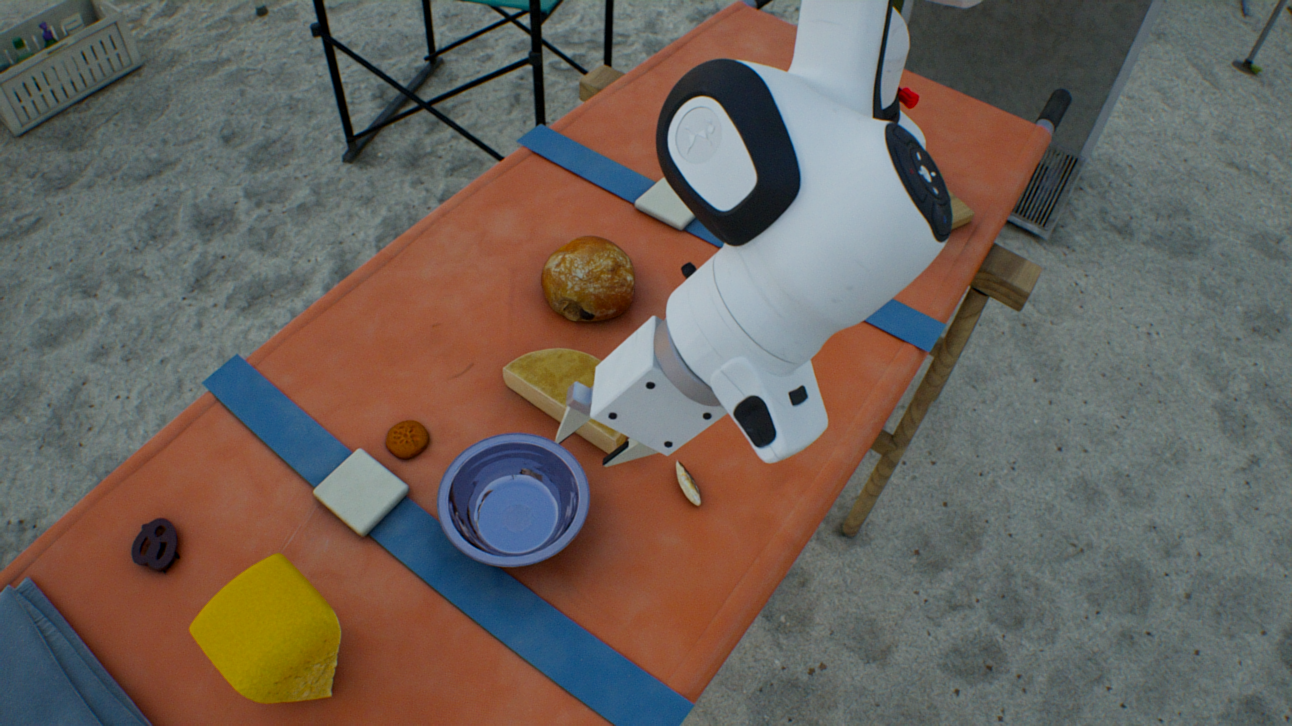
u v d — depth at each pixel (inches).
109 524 27.15
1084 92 57.51
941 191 16.90
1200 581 48.45
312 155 73.94
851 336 33.77
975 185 40.44
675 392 21.07
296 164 73.10
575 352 31.72
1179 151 80.02
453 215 37.67
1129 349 61.35
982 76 62.06
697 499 28.48
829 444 30.29
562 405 29.98
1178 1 106.42
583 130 42.08
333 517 28.16
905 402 57.54
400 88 64.19
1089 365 60.16
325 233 67.15
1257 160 80.36
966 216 37.94
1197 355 61.19
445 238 36.76
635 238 37.26
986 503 52.41
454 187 70.98
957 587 48.62
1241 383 59.42
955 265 36.48
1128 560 49.58
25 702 22.15
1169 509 52.01
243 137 75.96
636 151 41.26
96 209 69.35
